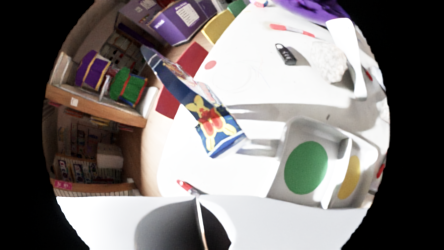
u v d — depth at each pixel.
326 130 0.066
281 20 0.126
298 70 0.105
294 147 0.094
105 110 0.728
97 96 0.802
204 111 0.073
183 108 0.188
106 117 0.764
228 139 0.063
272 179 0.076
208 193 0.132
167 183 0.171
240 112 0.137
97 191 0.524
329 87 0.076
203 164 0.146
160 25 0.948
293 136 0.097
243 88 0.142
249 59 0.147
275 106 0.117
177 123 0.187
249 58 0.148
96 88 0.651
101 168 1.311
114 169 1.716
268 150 0.111
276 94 0.118
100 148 1.303
